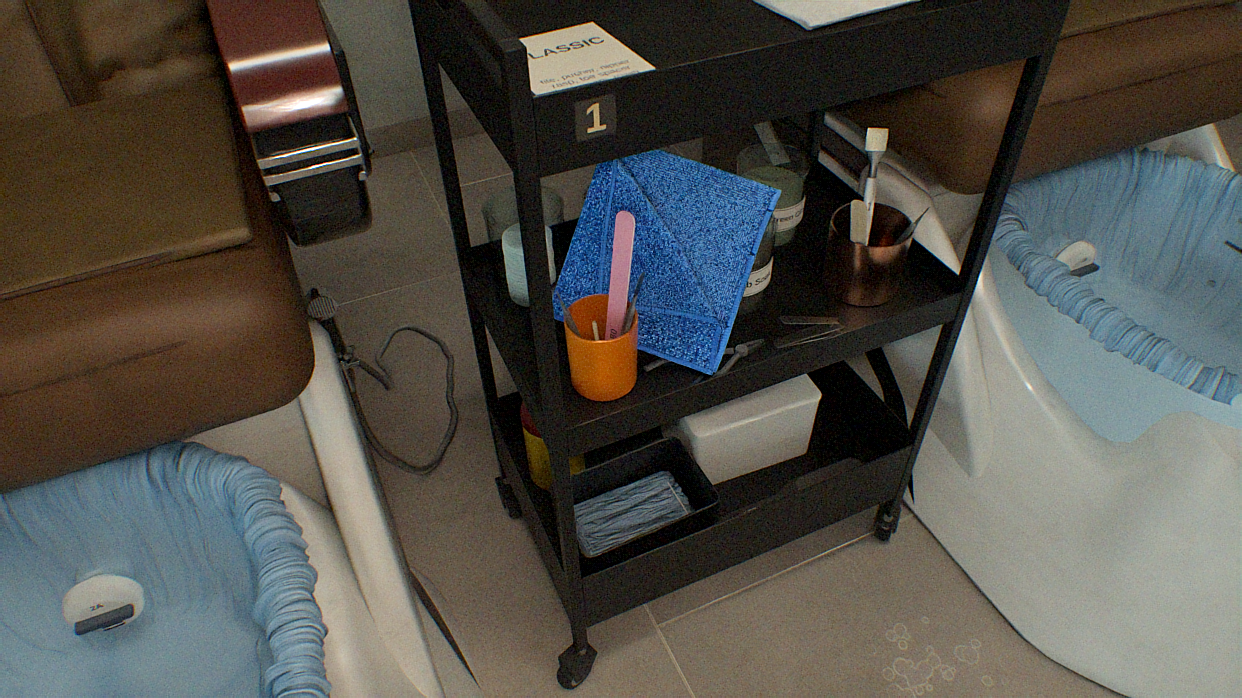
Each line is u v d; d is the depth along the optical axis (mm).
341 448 891
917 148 1095
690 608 1166
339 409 903
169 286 736
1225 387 898
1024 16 677
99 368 703
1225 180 1214
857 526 1259
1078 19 1093
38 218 795
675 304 845
